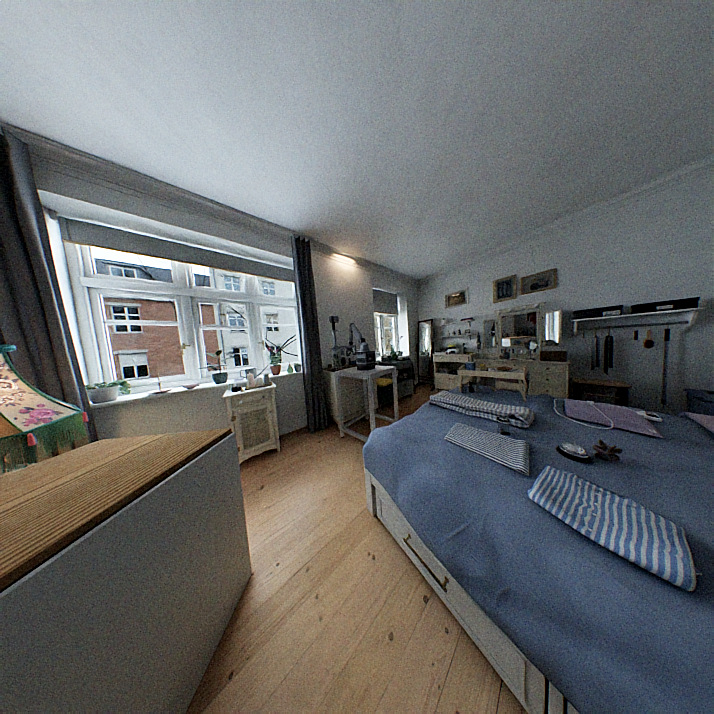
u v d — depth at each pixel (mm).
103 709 342
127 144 1054
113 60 754
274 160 1199
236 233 1684
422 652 548
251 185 1369
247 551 757
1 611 254
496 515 493
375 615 630
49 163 1066
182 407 1496
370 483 975
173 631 466
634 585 330
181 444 624
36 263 972
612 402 1877
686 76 901
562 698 378
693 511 460
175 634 470
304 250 2008
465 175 1398
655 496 509
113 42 711
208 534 581
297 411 2156
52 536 321
